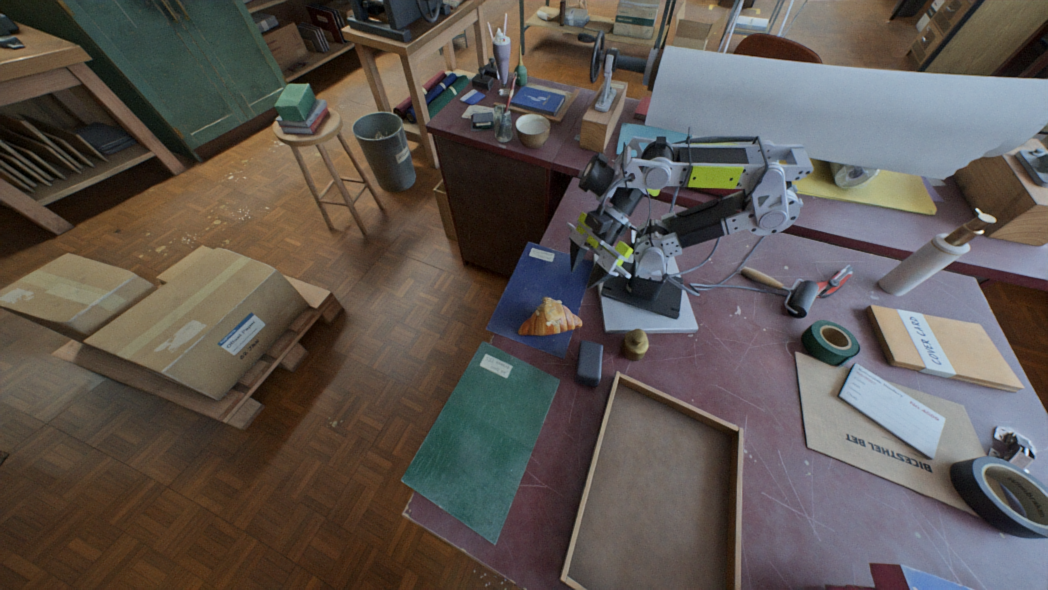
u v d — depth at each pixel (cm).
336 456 138.6
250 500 130.6
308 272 192.8
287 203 225.6
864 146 101.5
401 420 146.5
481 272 194.8
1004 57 311.1
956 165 98.0
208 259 145.9
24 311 126.8
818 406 73.8
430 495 63.2
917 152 98.6
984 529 63.4
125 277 135.5
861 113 97.0
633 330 76.7
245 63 254.0
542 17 362.7
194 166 244.2
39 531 128.0
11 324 172.7
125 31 205.1
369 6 192.2
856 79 95.9
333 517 127.2
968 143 94.4
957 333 83.1
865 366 79.8
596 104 122.7
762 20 361.9
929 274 85.1
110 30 200.9
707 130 113.2
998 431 72.6
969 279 94.6
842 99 96.9
